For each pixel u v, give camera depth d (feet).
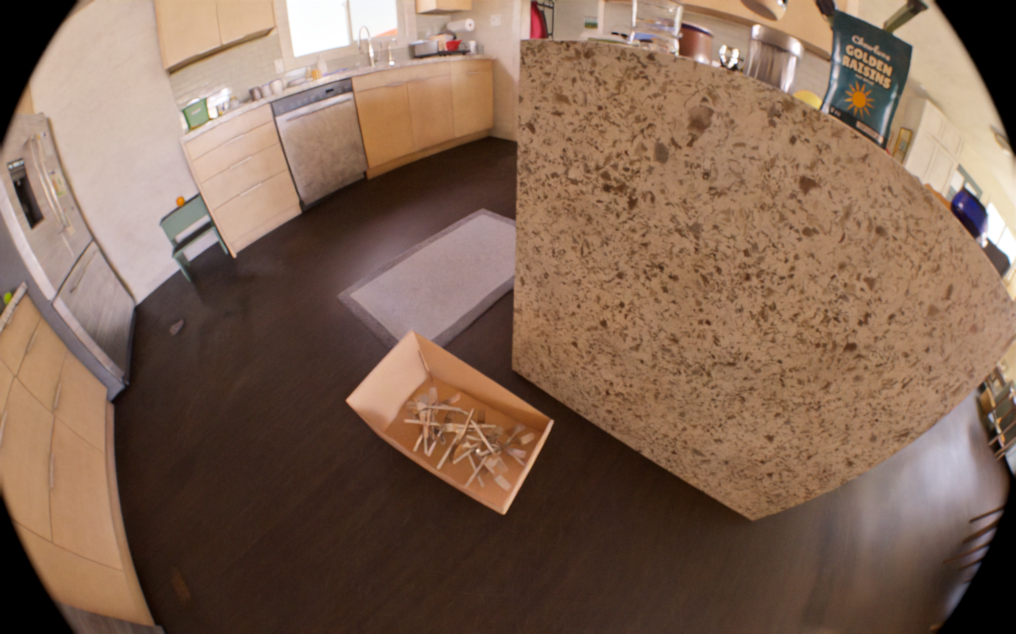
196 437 2.484
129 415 2.392
